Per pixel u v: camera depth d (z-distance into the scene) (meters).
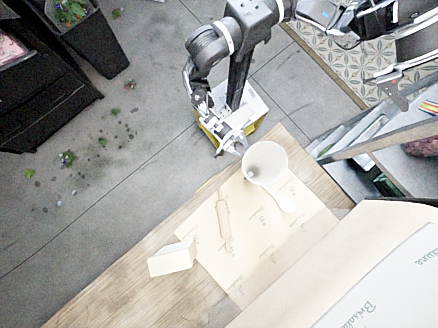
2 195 1.789
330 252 0.513
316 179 0.897
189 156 1.825
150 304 0.836
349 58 1.936
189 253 0.704
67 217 1.762
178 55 1.946
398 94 0.483
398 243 0.409
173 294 0.841
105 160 1.823
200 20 1.992
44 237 1.742
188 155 1.826
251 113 1.370
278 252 0.860
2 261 1.723
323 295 0.419
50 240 1.739
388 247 0.413
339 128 1.378
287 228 0.871
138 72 1.926
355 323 0.332
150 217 1.760
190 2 2.018
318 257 0.531
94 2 1.365
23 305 1.682
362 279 0.384
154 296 0.840
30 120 1.522
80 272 1.705
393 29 0.467
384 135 0.597
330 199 0.886
